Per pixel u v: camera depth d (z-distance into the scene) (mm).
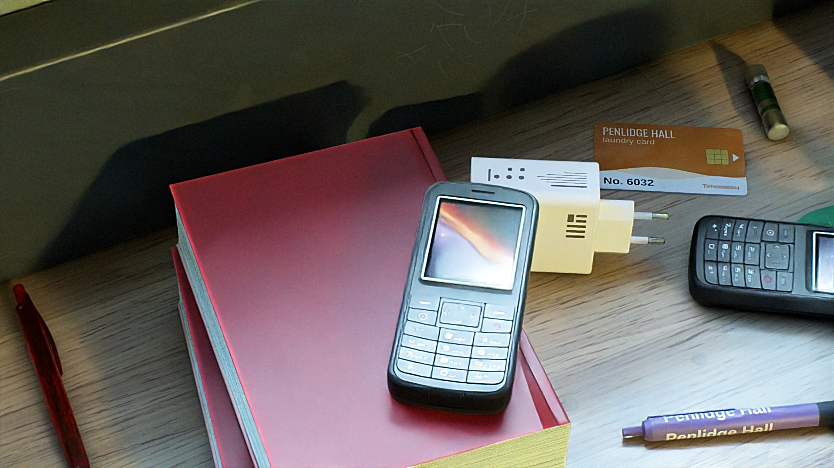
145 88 933
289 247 880
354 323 848
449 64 1026
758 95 1074
